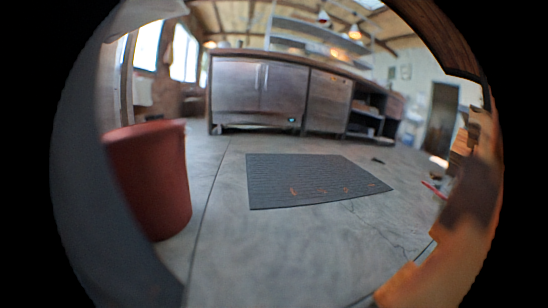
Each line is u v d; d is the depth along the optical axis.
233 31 3.196
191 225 0.340
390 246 0.303
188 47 2.445
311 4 1.904
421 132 2.580
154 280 0.110
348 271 0.253
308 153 1.049
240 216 0.407
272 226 0.384
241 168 0.711
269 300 0.197
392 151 1.644
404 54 2.397
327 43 3.899
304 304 0.190
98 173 0.061
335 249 0.315
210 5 1.830
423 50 1.689
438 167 1.305
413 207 0.473
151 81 1.483
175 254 0.247
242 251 0.297
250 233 0.351
